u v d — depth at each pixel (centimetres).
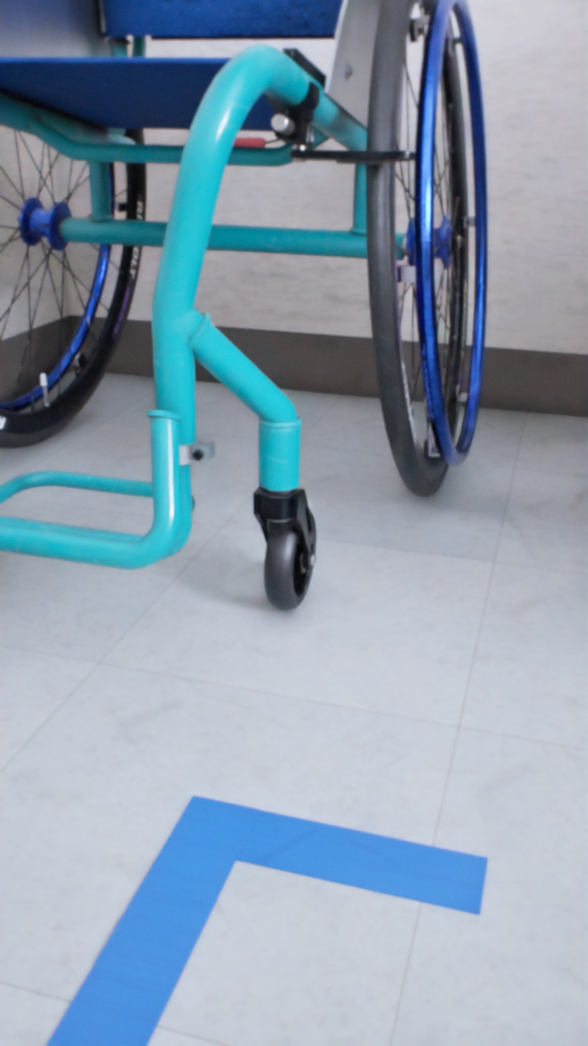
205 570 96.0
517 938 53.5
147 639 83.2
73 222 119.5
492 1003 49.5
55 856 58.8
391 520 108.7
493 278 143.6
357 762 67.8
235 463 125.6
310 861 58.6
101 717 72.4
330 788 65.2
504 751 69.3
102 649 81.6
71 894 56.0
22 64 83.4
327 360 155.8
